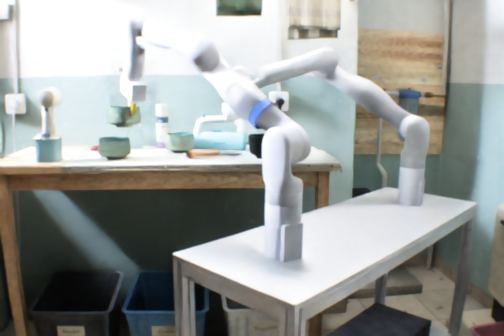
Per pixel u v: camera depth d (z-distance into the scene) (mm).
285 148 1095
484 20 2343
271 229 1155
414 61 2722
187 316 1212
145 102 2061
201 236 2204
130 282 2209
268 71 1562
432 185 2906
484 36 2355
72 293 2087
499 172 2273
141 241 2177
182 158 1734
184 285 1191
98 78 2018
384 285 2065
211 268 1104
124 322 2225
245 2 1888
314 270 1097
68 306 2090
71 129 2045
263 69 1564
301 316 944
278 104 2066
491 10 2272
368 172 2842
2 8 1878
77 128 2047
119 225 2151
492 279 2028
